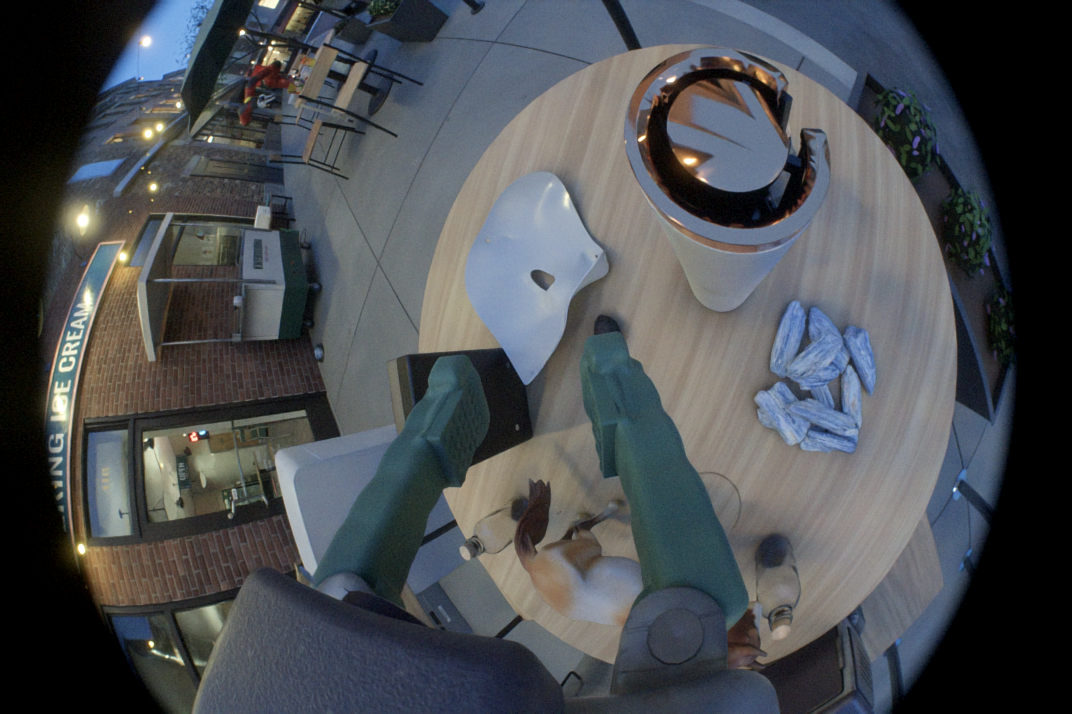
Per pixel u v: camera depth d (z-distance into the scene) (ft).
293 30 42.677
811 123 0.474
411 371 0.733
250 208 11.408
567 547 0.663
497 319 1.057
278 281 7.047
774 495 0.633
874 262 0.425
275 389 7.253
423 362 0.761
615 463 0.285
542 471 1.083
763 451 0.661
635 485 0.213
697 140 0.184
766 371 0.658
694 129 0.184
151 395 3.620
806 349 0.548
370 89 6.224
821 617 0.449
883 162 0.329
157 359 4.203
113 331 2.723
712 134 0.176
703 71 0.176
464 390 0.362
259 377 7.045
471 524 1.324
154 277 4.408
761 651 0.259
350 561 0.180
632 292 0.873
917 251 0.300
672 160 0.307
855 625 0.409
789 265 0.600
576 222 0.944
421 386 0.750
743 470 0.694
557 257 0.989
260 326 7.166
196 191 8.682
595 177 0.911
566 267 0.941
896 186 0.315
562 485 1.038
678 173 0.340
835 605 0.425
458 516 1.373
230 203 10.399
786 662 0.511
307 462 2.254
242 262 6.421
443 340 1.352
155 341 4.249
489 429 0.923
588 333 0.961
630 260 0.869
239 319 6.440
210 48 2.708
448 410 0.330
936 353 0.272
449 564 3.310
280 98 36.442
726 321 0.720
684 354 0.794
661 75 0.191
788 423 0.584
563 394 1.022
